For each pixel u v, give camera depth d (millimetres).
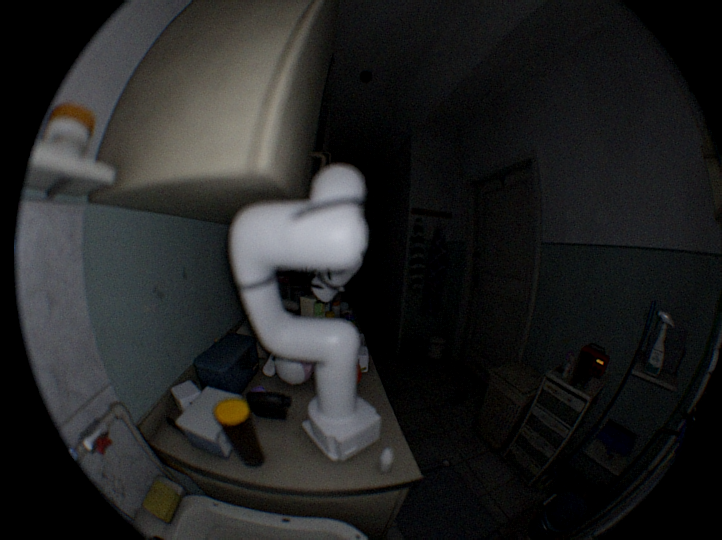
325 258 223
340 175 256
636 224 443
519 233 1449
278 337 300
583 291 797
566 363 671
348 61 1204
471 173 1940
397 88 1568
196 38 103
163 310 326
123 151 106
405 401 1510
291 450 283
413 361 2209
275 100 157
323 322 337
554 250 1034
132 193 136
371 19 750
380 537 277
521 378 930
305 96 255
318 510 208
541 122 972
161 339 301
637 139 308
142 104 102
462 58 918
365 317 3699
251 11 117
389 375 1920
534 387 814
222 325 649
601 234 680
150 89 101
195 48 109
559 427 497
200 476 152
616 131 428
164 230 334
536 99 940
